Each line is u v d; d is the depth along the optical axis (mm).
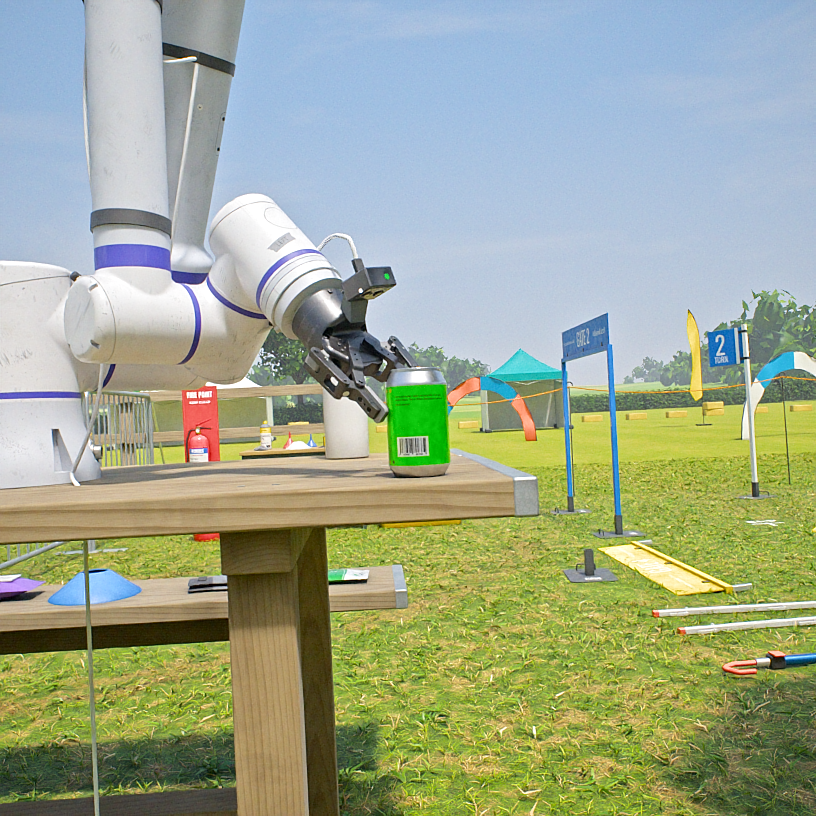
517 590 3626
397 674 2530
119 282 918
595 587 3610
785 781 1702
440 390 850
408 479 831
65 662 2839
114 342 903
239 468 1185
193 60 1060
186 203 1128
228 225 963
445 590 3696
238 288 972
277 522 773
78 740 2103
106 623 1627
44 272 1041
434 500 781
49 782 1871
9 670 2749
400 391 842
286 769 822
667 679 2365
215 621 1758
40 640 1740
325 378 866
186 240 1148
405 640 2908
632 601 3230
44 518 763
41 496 841
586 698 2210
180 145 1098
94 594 1683
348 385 857
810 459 9993
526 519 5954
